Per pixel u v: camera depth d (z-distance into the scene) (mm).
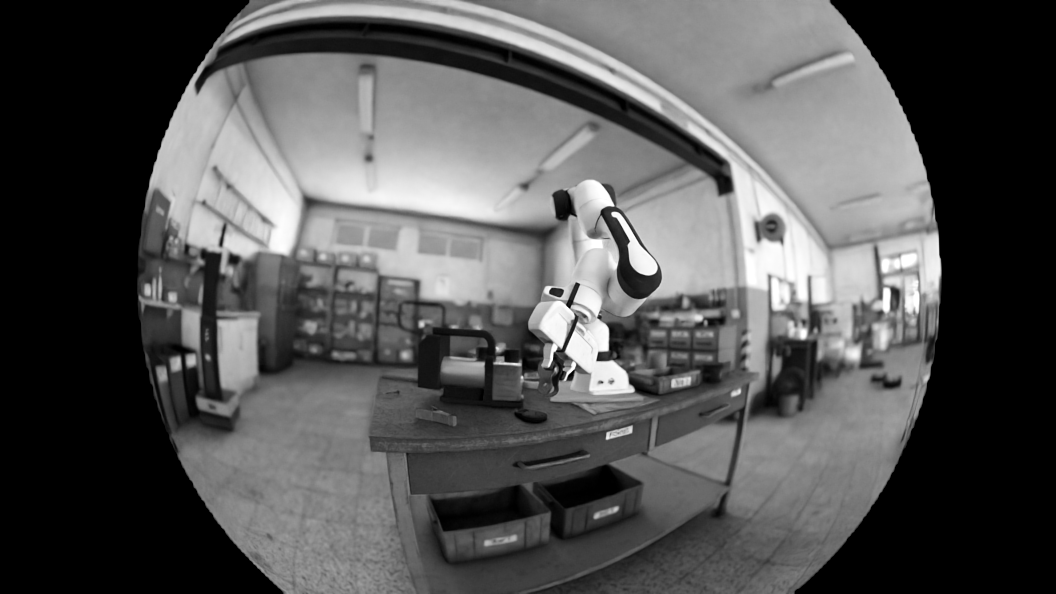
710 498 1027
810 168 3070
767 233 2895
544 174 4631
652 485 1275
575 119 3186
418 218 6574
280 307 3391
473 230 7167
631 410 779
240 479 725
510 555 761
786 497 980
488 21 1650
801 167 3139
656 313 4033
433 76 2424
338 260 5292
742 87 2117
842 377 3175
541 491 1046
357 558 676
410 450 501
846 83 1219
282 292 3459
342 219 5733
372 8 1237
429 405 745
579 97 2085
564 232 7017
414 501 1041
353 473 1421
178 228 1054
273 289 3255
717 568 652
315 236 5404
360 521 961
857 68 861
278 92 1982
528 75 1861
